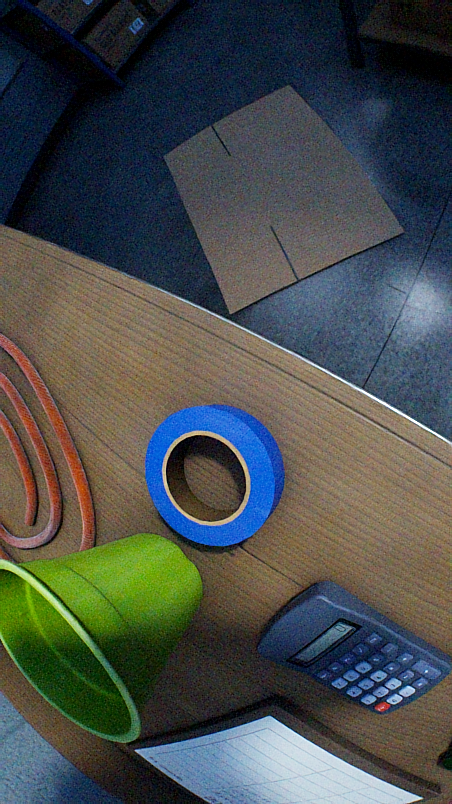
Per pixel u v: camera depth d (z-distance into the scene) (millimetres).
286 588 183
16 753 204
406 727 147
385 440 161
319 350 1032
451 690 138
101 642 104
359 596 166
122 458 226
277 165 1042
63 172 1522
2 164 1359
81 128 1482
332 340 1015
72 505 252
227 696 204
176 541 211
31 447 271
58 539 264
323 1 876
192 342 201
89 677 147
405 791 128
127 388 221
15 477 288
